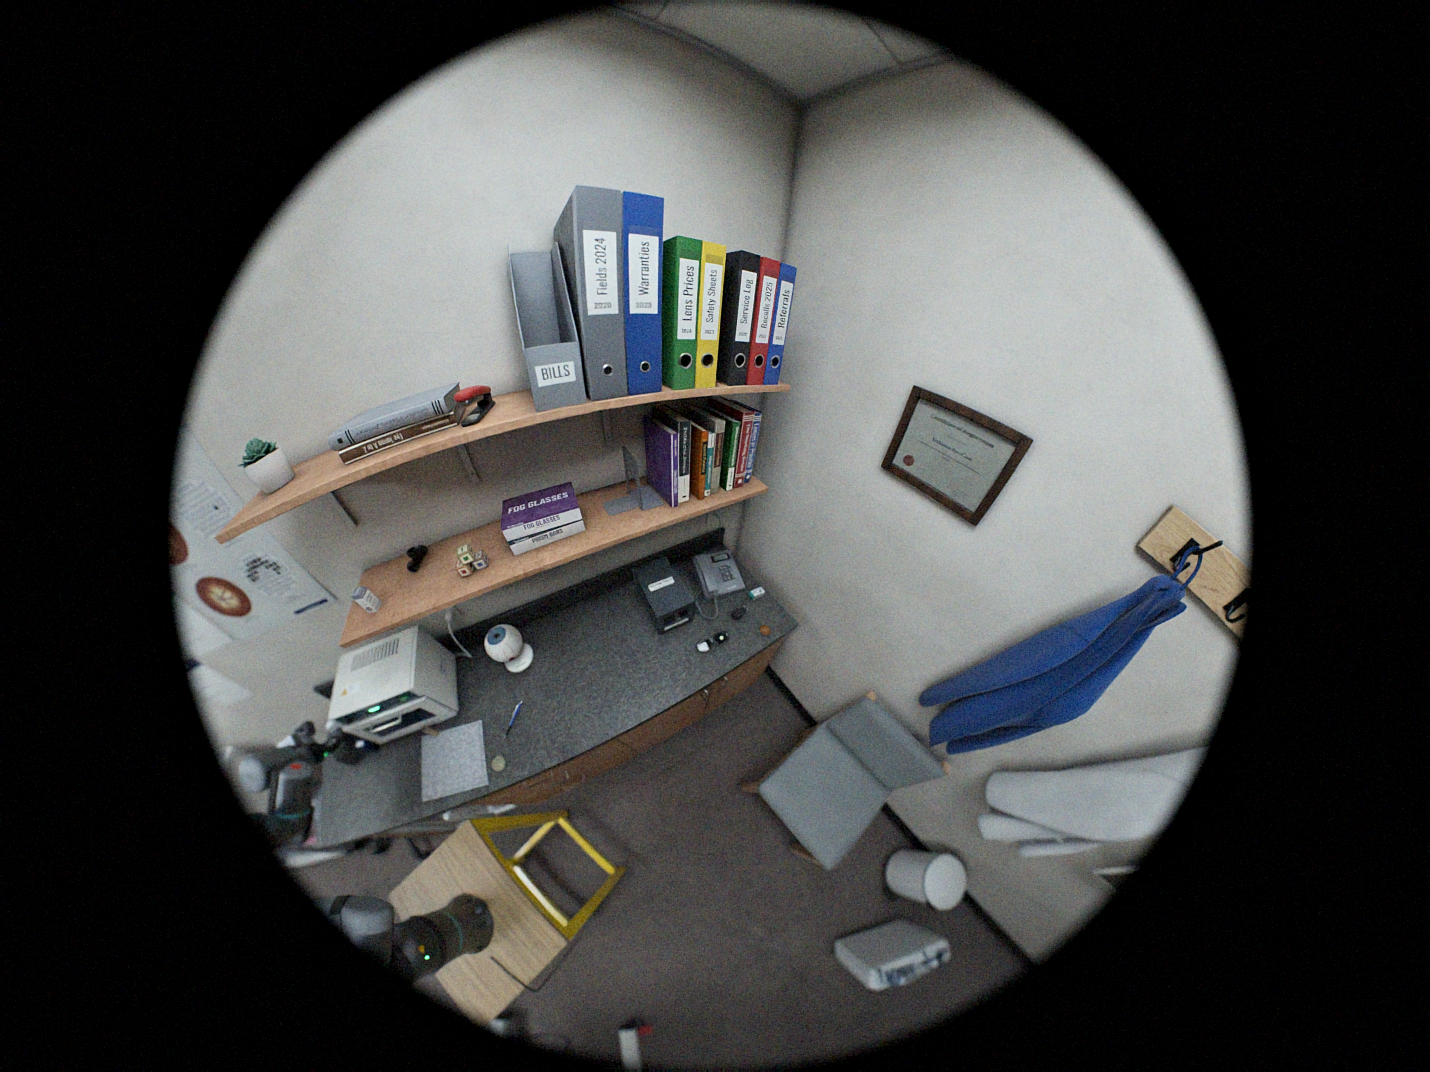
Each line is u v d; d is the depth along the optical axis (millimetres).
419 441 342
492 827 524
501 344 480
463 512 642
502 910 317
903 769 796
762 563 1411
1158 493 194
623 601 1132
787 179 503
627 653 962
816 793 886
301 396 253
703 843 1004
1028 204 189
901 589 782
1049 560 404
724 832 1050
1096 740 301
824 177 446
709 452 773
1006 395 396
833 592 1049
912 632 780
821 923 686
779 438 1027
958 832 683
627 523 749
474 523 680
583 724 755
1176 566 169
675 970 529
